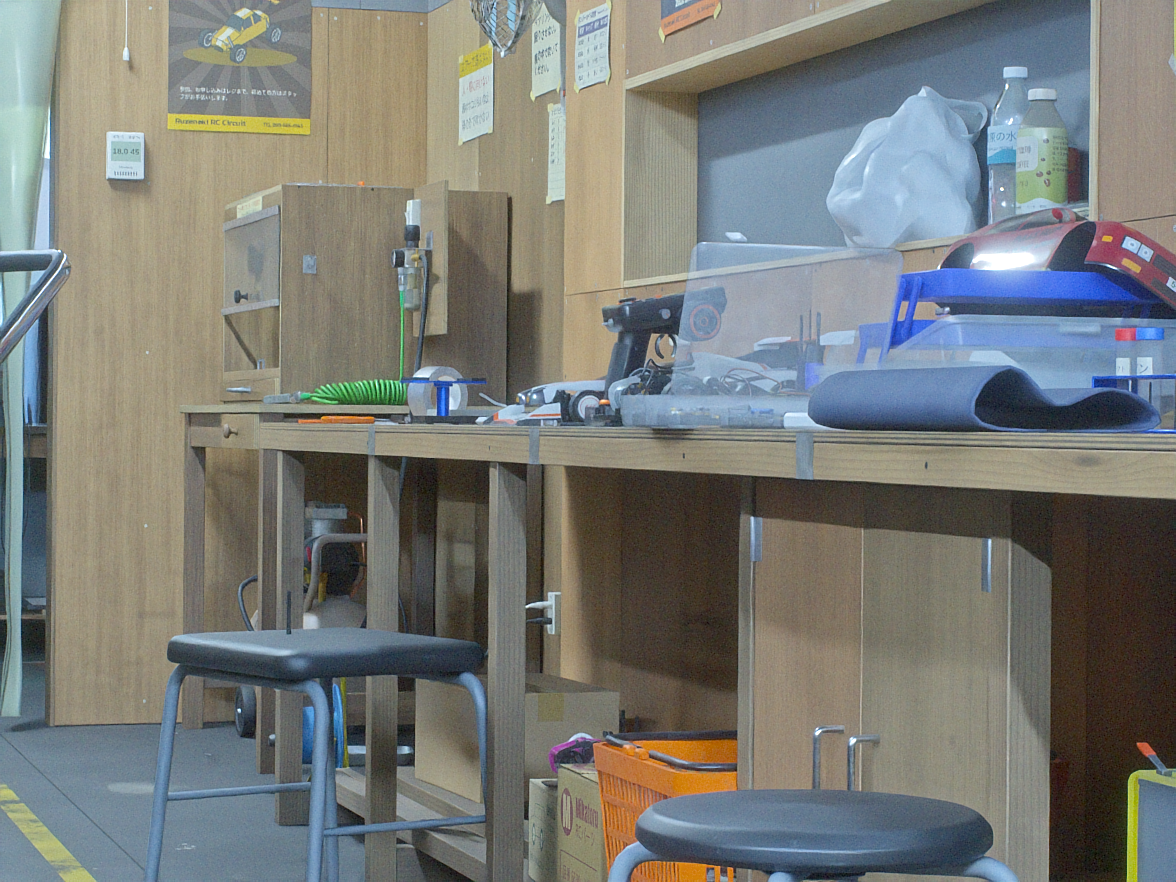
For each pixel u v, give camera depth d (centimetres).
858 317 437.1
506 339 672.2
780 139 506.7
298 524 545.2
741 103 525.1
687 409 331.0
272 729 623.7
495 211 667.0
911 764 287.5
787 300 464.7
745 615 330.7
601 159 557.4
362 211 657.5
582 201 568.7
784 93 505.0
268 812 562.7
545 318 642.6
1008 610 266.3
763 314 474.8
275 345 721.5
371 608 474.7
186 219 724.7
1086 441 235.7
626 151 542.7
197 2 724.8
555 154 634.6
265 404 622.0
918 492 286.4
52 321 716.1
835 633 306.3
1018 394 259.1
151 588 722.8
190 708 712.4
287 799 545.0
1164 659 347.5
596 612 558.4
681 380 358.2
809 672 313.2
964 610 276.1
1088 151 397.2
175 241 723.9
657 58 526.4
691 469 326.1
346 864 497.6
